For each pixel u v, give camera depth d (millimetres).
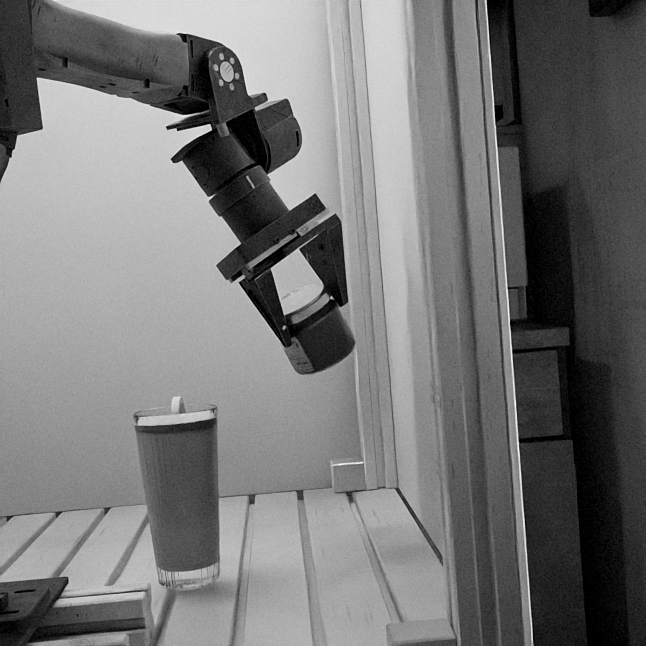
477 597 612
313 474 1283
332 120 1271
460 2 601
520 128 2343
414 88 608
